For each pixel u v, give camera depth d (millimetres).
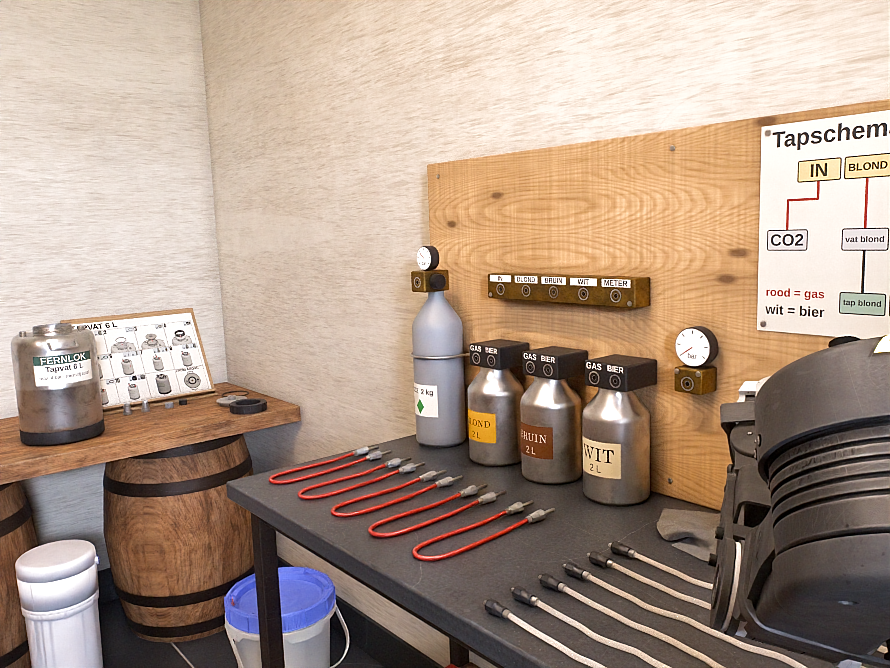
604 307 1359
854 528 248
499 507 1277
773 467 295
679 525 1142
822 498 262
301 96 2221
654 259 1265
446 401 1616
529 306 1504
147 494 2279
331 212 2165
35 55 2388
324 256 2224
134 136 2599
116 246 2592
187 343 2662
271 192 2436
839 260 1033
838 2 1058
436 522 1222
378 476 1461
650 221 1263
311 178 2230
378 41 1898
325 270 2229
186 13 2675
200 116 2738
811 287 1066
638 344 1310
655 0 1280
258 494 1385
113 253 2588
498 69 1585
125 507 2303
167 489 2283
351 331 2156
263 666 1504
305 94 2202
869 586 239
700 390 1175
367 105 1967
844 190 1017
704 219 1185
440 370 1605
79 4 2455
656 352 1283
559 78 1461
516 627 895
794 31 1109
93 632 2046
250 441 2790
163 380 2562
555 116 1479
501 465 1492
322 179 2183
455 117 1707
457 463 1523
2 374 2405
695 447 1246
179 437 2185
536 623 902
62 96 2447
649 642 853
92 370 2124
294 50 2221
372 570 1073
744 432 582
